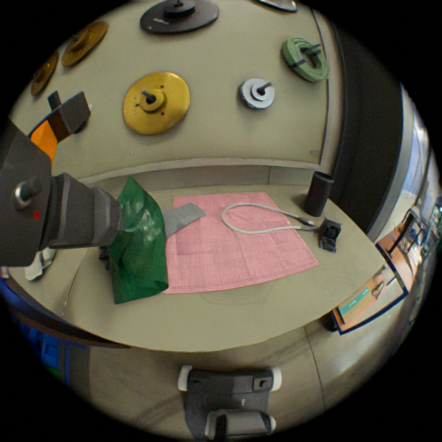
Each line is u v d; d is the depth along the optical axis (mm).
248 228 288
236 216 322
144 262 184
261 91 257
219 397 286
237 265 217
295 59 165
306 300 154
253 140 356
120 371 385
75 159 290
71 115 54
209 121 315
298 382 326
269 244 249
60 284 139
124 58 152
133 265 173
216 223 303
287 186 467
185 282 192
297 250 235
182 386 337
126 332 117
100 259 211
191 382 358
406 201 546
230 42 169
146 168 355
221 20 108
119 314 137
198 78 239
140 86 220
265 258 225
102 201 99
